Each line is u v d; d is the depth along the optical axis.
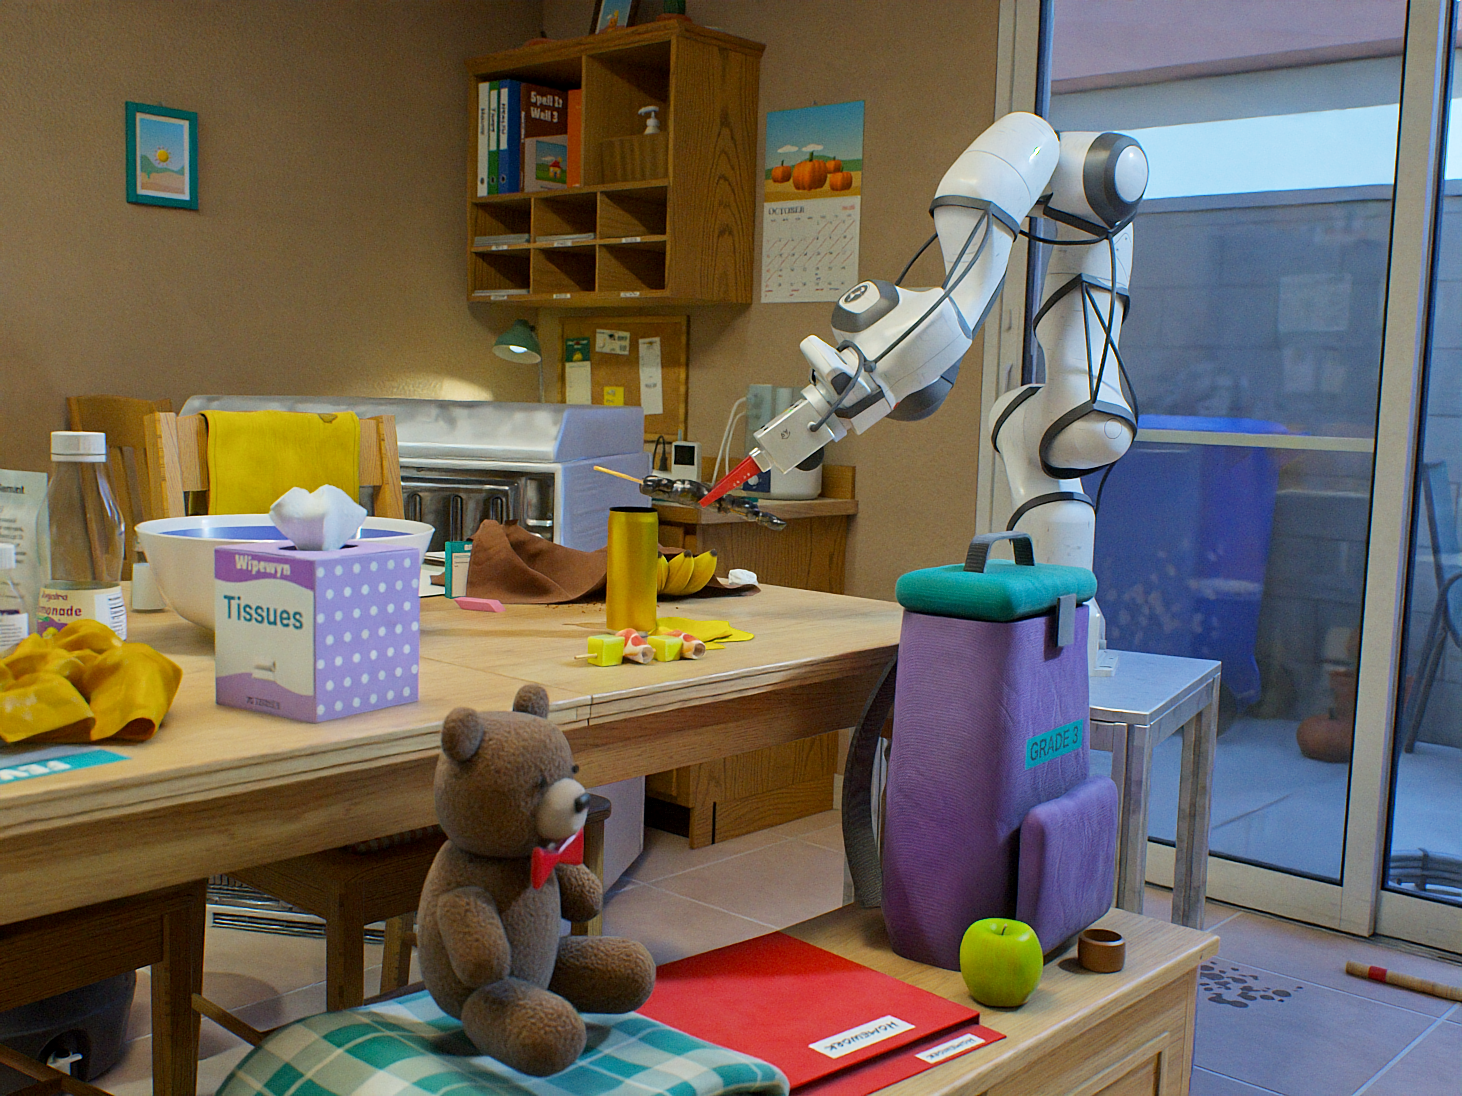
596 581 1.904
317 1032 1.097
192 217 3.586
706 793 3.412
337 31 3.823
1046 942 1.476
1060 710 1.541
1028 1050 1.322
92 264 3.421
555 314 4.348
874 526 3.648
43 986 1.559
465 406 2.679
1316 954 2.862
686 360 4.005
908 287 3.539
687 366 4.010
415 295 4.074
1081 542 2.051
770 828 3.588
